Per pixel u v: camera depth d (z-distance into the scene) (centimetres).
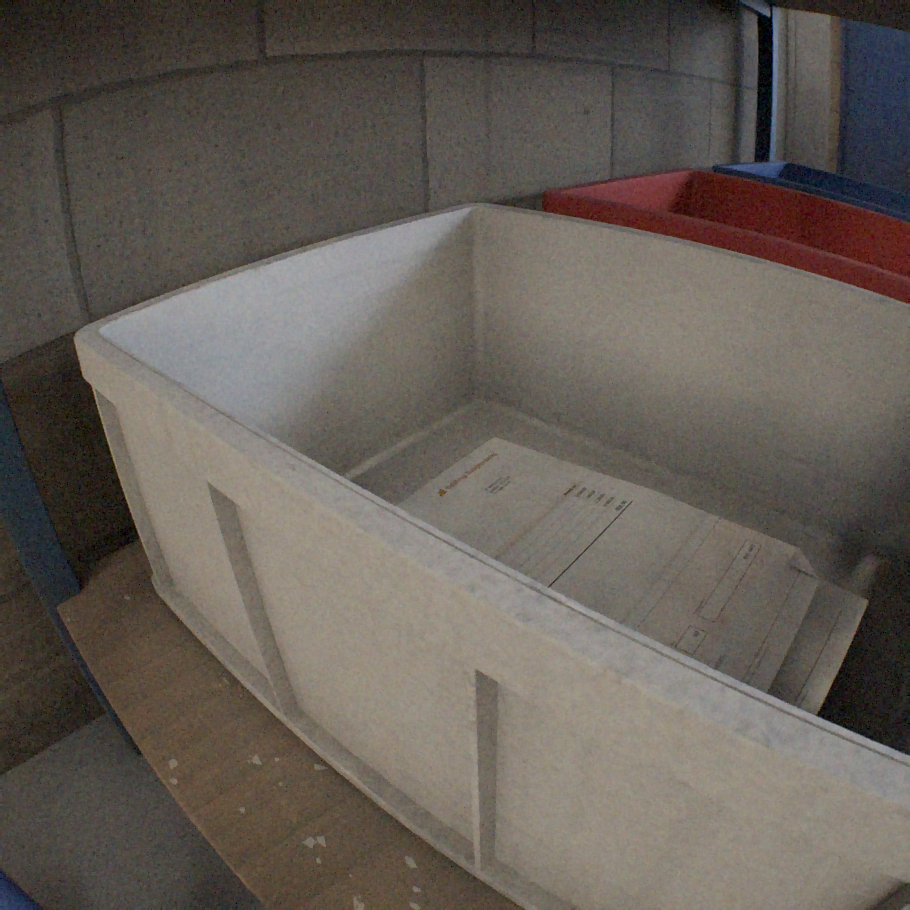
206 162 50.3
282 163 56.2
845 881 13.4
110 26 37.4
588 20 79.6
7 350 42.2
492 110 73.5
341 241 49.1
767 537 43.6
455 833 29.4
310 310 49.2
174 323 40.3
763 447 50.5
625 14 85.1
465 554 18.2
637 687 14.1
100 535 54.6
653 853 18.9
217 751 35.1
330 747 34.0
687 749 13.8
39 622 51.1
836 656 35.1
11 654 49.0
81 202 42.9
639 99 95.9
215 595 37.6
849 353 42.3
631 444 59.6
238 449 23.1
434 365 62.8
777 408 48.3
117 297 48.8
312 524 21.1
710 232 55.3
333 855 29.7
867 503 45.6
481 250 61.4
